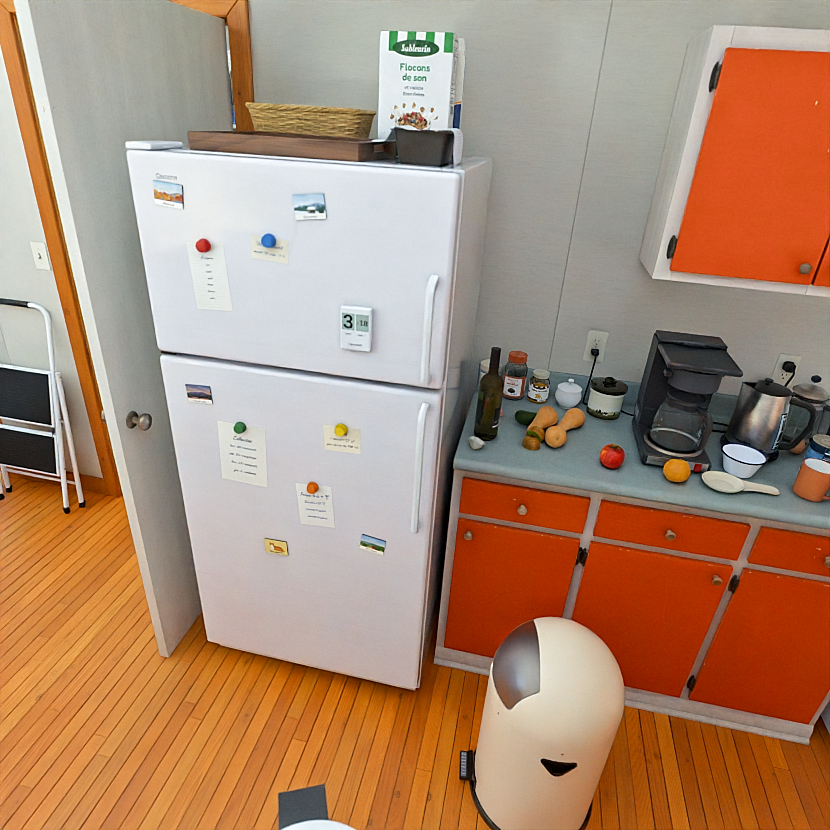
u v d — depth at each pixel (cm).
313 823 105.7
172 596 199.9
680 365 153.7
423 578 163.0
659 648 183.3
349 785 168.8
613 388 189.7
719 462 172.9
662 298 189.1
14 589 228.9
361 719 187.8
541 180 181.1
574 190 180.3
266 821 158.8
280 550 169.6
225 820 158.4
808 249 145.8
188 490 167.4
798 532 156.0
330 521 160.6
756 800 170.9
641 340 196.8
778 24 151.3
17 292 244.9
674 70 160.8
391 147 143.8
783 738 188.8
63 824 155.0
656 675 188.8
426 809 164.0
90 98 132.4
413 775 172.5
